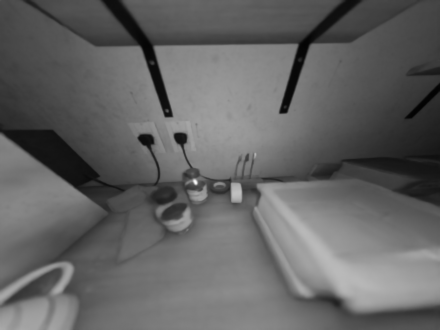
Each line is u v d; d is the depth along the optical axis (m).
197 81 0.220
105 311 0.109
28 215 0.137
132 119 0.259
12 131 0.190
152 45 0.183
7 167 0.125
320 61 0.211
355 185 0.159
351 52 0.205
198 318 0.103
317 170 0.369
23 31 0.170
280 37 0.178
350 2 0.128
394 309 0.104
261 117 0.272
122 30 0.156
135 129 0.267
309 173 0.385
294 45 0.195
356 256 0.111
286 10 0.137
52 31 0.172
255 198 0.274
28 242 0.135
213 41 0.182
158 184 0.363
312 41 0.186
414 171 0.219
